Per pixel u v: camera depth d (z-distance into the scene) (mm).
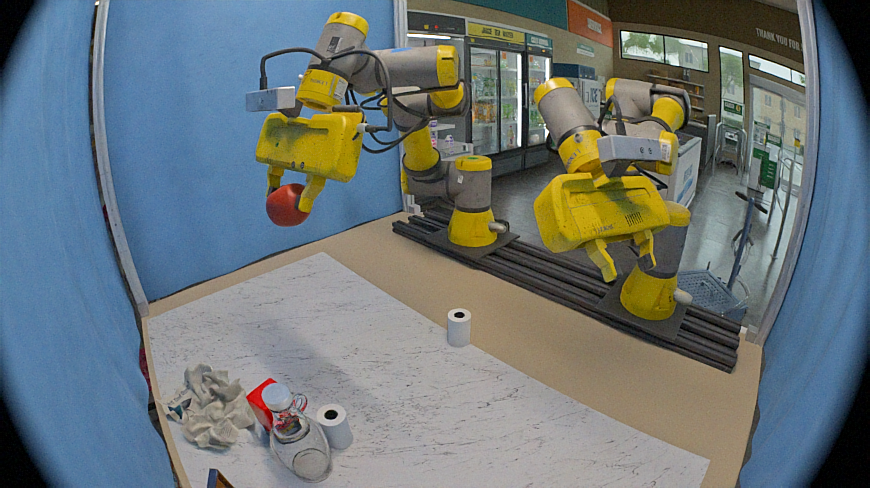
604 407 467
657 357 544
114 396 272
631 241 611
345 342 646
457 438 447
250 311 728
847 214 186
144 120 626
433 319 711
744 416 350
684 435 372
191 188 763
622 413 448
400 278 859
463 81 703
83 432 145
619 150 335
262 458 395
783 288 427
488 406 499
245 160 861
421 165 856
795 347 291
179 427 411
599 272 781
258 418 415
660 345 569
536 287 774
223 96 759
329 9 865
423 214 1171
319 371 573
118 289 543
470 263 898
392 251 988
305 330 676
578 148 413
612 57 7894
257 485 350
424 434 456
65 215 296
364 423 474
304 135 437
